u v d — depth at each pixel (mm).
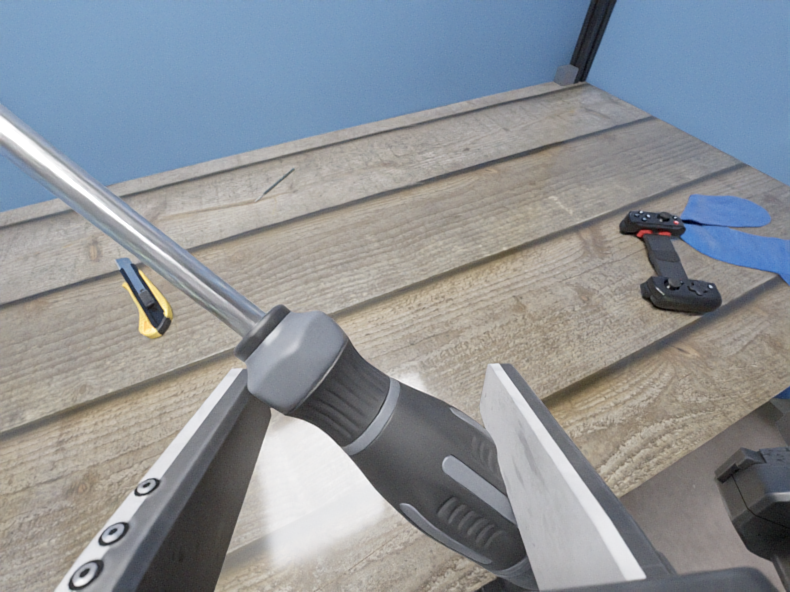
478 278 433
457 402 333
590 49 751
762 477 131
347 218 515
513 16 660
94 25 436
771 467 132
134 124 539
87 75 471
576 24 730
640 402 328
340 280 437
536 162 598
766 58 511
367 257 462
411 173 586
